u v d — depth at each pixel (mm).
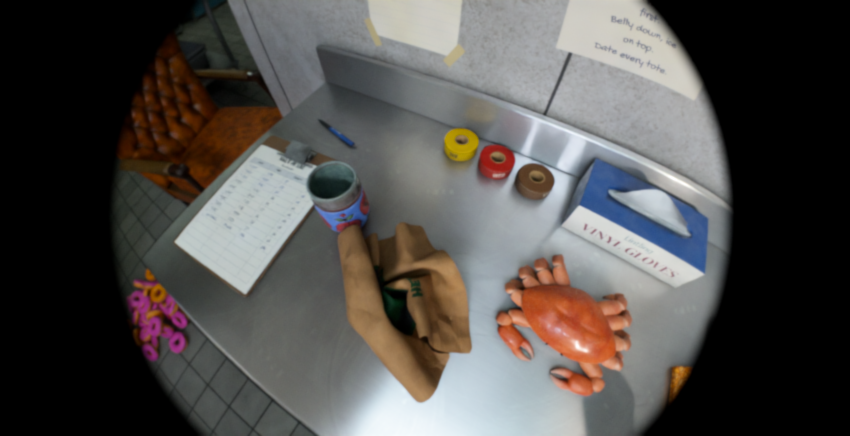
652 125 409
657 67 336
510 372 377
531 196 516
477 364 384
